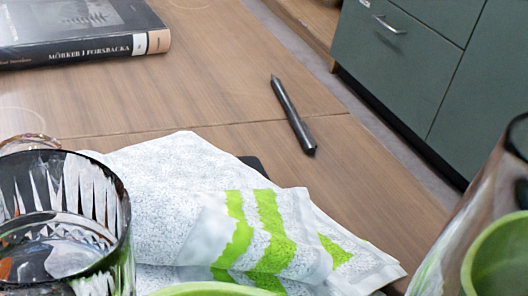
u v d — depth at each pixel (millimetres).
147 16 716
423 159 1992
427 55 1850
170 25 761
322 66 2507
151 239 378
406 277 423
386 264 404
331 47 2349
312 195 495
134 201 384
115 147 559
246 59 683
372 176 512
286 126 575
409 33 1918
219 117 592
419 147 2019
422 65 1874
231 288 279
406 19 1926
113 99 626
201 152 508
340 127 570
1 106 623
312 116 589
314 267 365
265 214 410
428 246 446
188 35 737
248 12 783
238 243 366
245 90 630
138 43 685
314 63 2530
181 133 535
